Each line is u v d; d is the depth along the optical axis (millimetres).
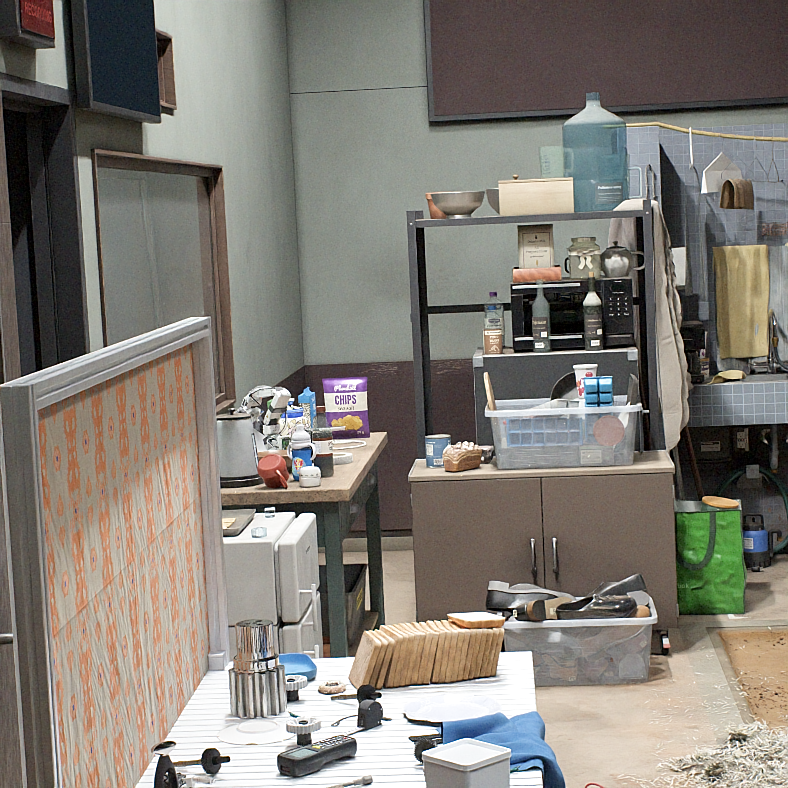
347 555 9256
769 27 8873
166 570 3638
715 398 8294
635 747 5766
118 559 3198
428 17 9000
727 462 8779
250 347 7604
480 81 9008
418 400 7430
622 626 6498
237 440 5666
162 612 3578
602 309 7406
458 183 9121
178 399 3852
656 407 7357
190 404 3996
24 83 4391
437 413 9234
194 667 3910
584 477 6851
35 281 4913
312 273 9225
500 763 3110
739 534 7505
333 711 3690
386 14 9064
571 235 9104
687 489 8807
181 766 3340
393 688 3846
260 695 3667
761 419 8288
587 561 6882
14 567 2516
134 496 3357
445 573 6930
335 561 5601
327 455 5785
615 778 5465
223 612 4103
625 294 7392
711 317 8714
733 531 7510
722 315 8670
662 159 8657
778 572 8337
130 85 5271
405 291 9197
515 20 8965
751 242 8664
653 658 6876
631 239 8108
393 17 9063
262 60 8264
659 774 5484
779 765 5459
